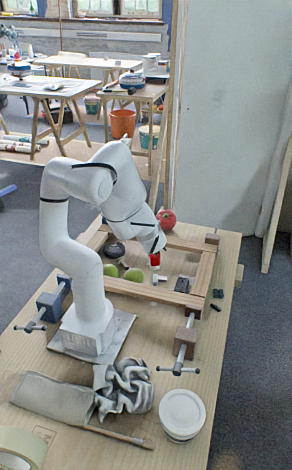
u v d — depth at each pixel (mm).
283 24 1822
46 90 3368
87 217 2862
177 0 1974
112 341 932
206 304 1061
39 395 795
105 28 5851
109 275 1094
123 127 4329
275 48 1885
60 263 809
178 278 1111
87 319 879
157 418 773
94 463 697
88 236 1351
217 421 1502
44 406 780
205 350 924
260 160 2290
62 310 1034
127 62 4899
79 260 784
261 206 2516
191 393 752
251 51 1861
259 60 1900
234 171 2287
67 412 767
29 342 937
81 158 3890
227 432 1465
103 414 762
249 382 1656
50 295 974
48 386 812
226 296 1091
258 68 1925
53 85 3329
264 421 1505
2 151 4040
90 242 1221
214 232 1319
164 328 983
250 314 2013
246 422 1500
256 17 1767
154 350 922
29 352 911
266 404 1568
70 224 2772
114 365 858
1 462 668
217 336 962
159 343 941
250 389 1627
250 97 2013
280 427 1485
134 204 850
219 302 1070
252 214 2550
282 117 2150
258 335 1888
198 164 2185
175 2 1982
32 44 6385
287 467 1360
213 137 2102
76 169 718
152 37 5666
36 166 3698
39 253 2458
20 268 2321
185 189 2270
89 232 1374
